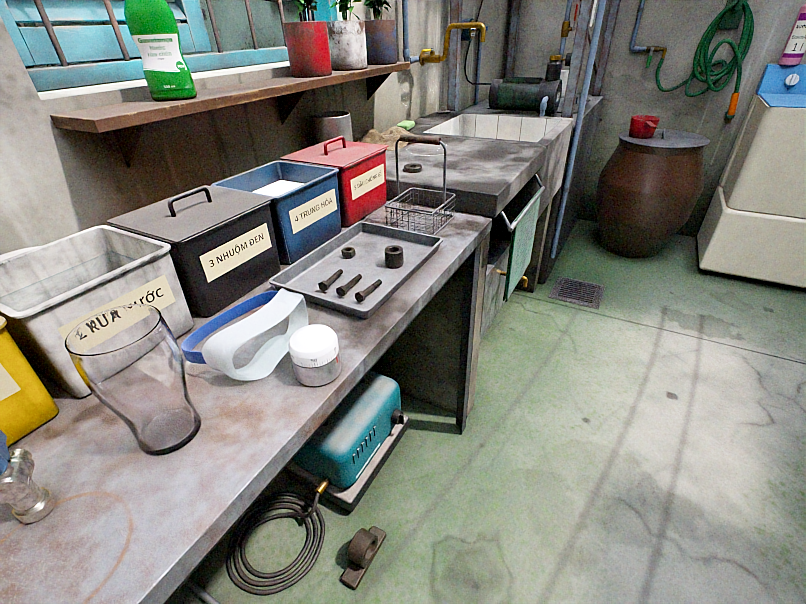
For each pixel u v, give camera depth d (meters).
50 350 0.476
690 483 1.195
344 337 0.612
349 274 0.764
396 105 1.571
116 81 0.857
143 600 0.339
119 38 0.851
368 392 1.195
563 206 1.859
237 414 0.496
